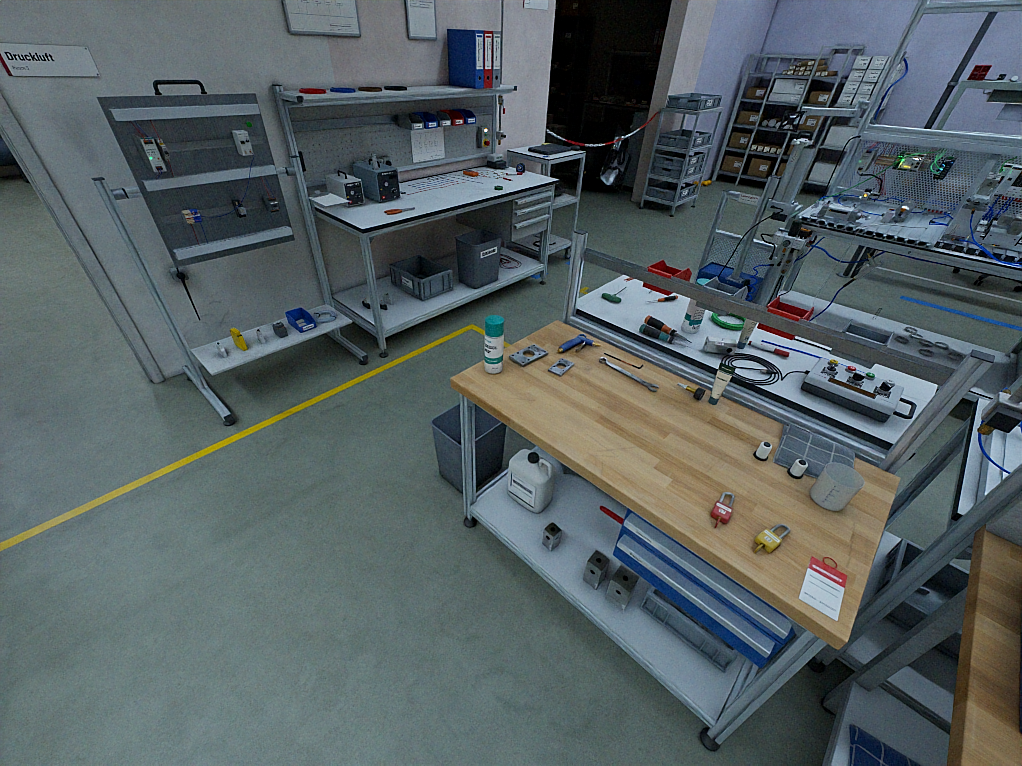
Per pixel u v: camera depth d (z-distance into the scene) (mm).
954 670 1489
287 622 1696
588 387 1515
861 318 3348
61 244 4419
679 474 1220
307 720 1462
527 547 1795
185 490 2160
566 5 8092
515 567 1896
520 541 1815
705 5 5256
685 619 1476
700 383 1564
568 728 1466
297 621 1700
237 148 2232
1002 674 817
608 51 8036
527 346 1706
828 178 6592
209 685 1533
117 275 2434
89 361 2946
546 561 1750
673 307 1892
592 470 1221
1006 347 3466
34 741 1414
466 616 1731
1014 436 1344
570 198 4163
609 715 1498
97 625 1676
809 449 1307
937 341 3113
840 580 994
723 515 1096
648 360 1674
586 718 1489
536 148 3876
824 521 1117
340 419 2585
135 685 1530
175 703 1492
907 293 4184
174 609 1725
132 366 2920
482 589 1817
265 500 2127
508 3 3401
